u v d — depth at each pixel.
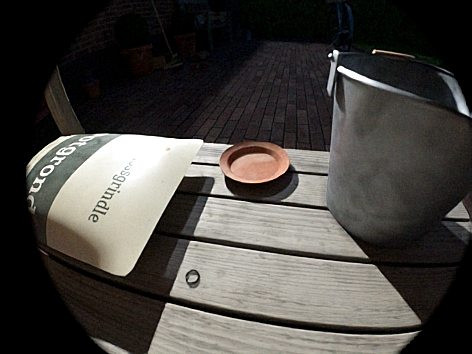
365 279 0.277
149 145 0.404
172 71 2.280
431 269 0.275
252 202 0.399
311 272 0.291
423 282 0.262
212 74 2.051
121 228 0.273
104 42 1.869
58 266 0.290
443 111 0.140
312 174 0.468
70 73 1.558
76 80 1.648
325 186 0.428
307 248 0.321
